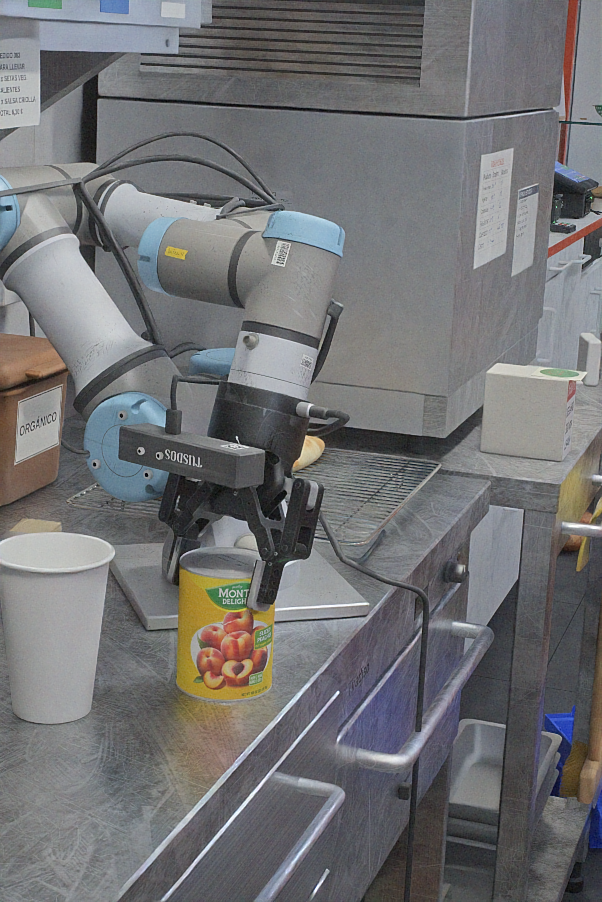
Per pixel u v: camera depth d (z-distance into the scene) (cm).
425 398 197.6
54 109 203.3
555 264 407.1
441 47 187.6
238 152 198.4
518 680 200.1
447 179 190.8
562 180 461.0
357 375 199.7
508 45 205.3
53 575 114.1
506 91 207.6
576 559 459.0
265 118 196.4
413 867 203.3
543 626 197.5
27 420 171.7
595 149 571.3
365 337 198.3
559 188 467.6
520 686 200.2
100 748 114.5
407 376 197.7
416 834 202.2
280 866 115.8
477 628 184.0
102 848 100.5
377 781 159.3
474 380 210.3
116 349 133.5
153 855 100.1
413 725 171.9
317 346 124.1
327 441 206.2
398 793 168.9
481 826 244.4
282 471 121.7
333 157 194.7
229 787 112.1
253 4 193.5
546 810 271.6
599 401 237.9
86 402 133.5
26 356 170.3
